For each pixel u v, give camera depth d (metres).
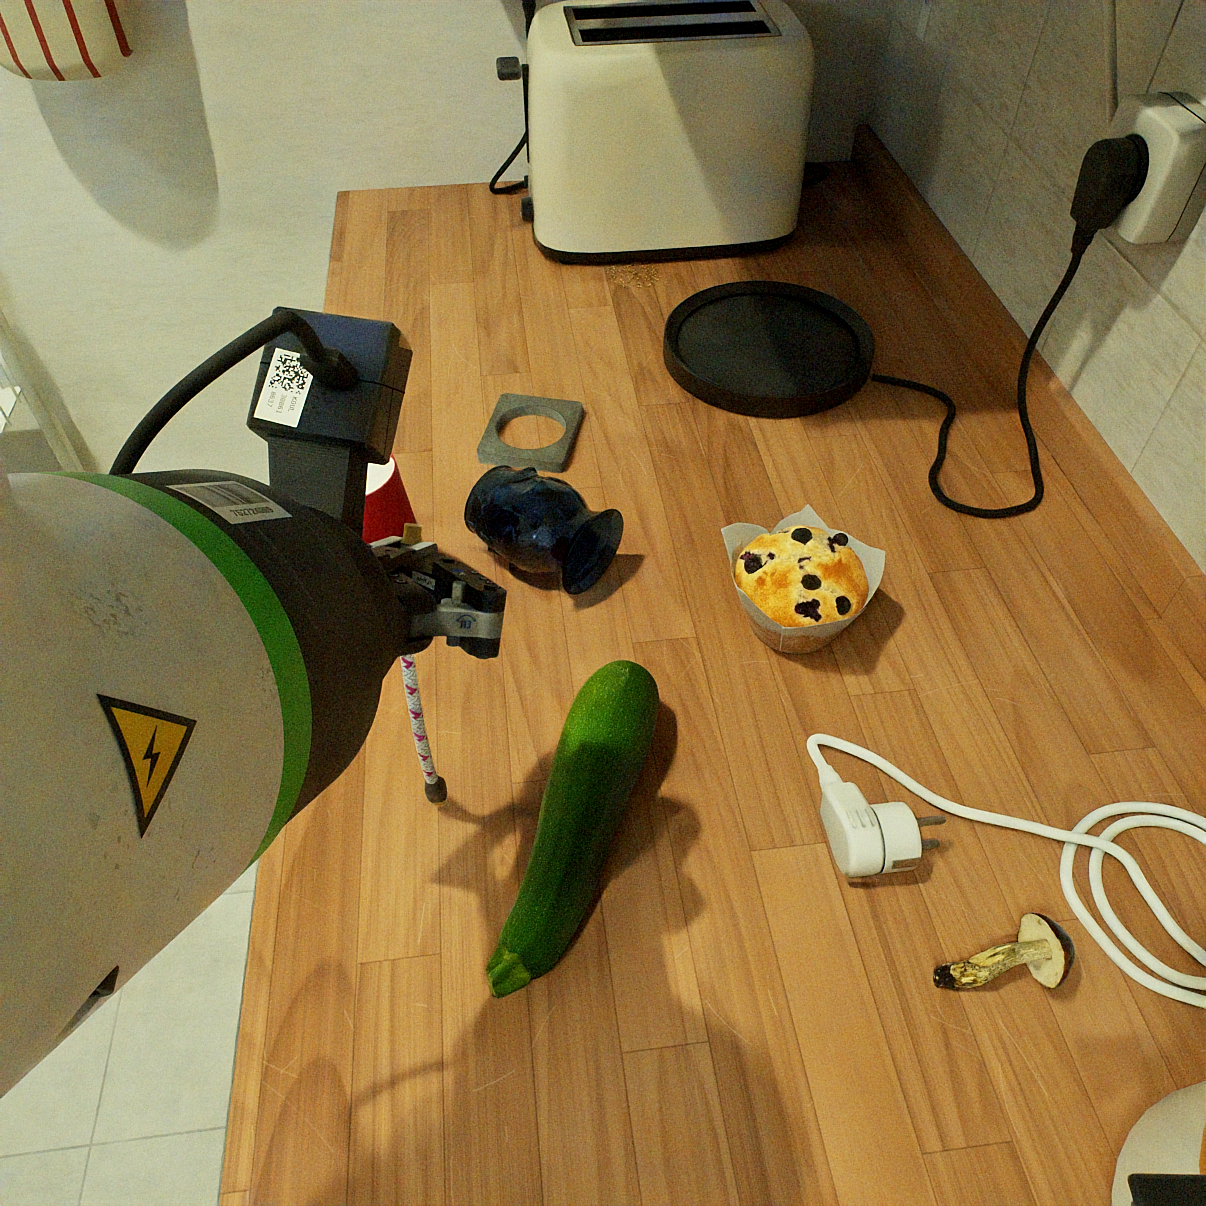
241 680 0.185
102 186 1.042
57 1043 0.151
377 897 0.521
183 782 0.163
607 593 0.668
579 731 0.535
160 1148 1.247
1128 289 0.672
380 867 0.533
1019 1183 0.431
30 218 1.058
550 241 0.946
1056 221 0.749
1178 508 0.643
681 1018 0.479
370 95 1.007
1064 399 0.746
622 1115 0.450
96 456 1.299
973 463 0.758
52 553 0.156
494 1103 0.453
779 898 0.520
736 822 0.550
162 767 0.157
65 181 1.034
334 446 0.308
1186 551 0.636
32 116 0.983
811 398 0.784
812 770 0.573
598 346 0.867
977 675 0.619
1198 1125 0.380
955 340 0.871
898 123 1.011
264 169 1.050
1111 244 0.686
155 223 1.078
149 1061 1.318
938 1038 0.472
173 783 0.160
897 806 0.518
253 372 1.233
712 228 0.939
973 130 0.860
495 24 0.973
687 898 0.520
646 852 0.538
